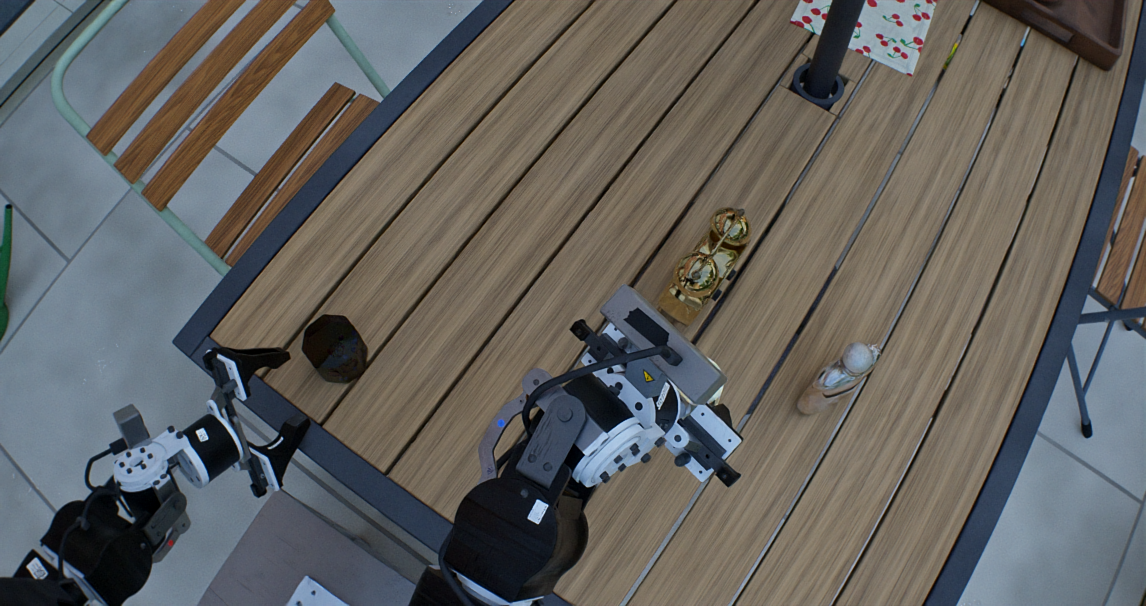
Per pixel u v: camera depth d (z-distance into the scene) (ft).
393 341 3.042
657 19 3.693
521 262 3.173
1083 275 3.187
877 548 2.751
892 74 3.580
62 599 1.506
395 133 3.407
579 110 3.502
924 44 3.665
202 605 3.437
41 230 5.974
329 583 3.509
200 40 3.596
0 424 5.300
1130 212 4.414
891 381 2.998
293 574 3.519
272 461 2.672
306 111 6.402
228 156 6.240
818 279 3.161
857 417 2.942
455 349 3.033
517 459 1.693
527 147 3.381
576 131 3.413
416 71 3.538
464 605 1.631
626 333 1.826
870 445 2.900
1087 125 3.517
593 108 3.461
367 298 3.110
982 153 3.420
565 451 1.668
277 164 4.444
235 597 3.461
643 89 3.505
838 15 3.068
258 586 3.488
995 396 2.974
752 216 3.267
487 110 3.467
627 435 1.729
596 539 2.768
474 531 1.662
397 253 3.186
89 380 5.469
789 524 2.788
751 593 2.693
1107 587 4.919
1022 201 3.326
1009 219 3.287
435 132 3.409
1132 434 5.375
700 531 2.781
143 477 2.230
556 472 1.661
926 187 3.339
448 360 3.016
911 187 3.337
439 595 1.675
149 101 3.471
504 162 3.352
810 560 2.737
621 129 3.420
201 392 5.459
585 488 1.903
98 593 2.016
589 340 2.226
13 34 6.913
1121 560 4.997
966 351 3.069
